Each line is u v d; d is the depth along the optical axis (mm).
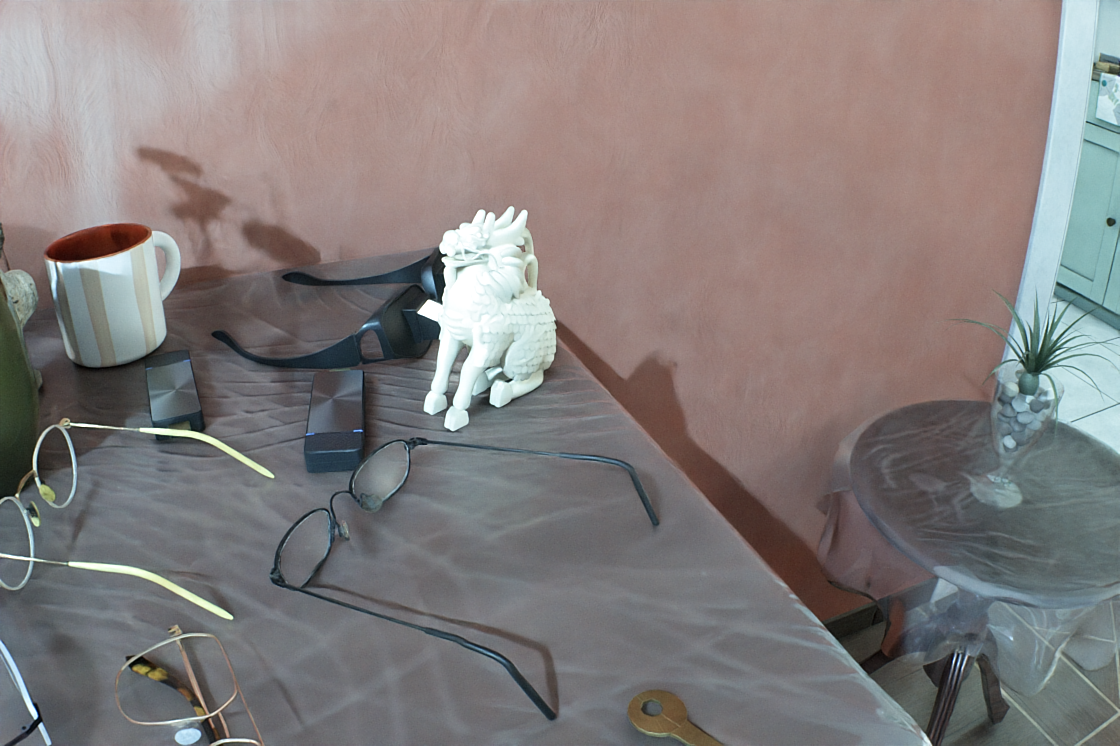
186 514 432
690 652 355
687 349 979
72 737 292
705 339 982
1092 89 2381
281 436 504
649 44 796
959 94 964
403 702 328
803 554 1236
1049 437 1023
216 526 425
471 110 764
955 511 890
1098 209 2487
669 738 313
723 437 1062
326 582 391
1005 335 1200
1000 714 1166
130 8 610
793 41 850
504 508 446
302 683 334
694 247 920
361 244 783
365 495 424
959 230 1064
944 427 1049
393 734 313
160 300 602
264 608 373
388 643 358
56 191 652
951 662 1013
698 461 1065
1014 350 841
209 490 453
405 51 717
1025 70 988
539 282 870
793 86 875
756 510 1149
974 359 1194
